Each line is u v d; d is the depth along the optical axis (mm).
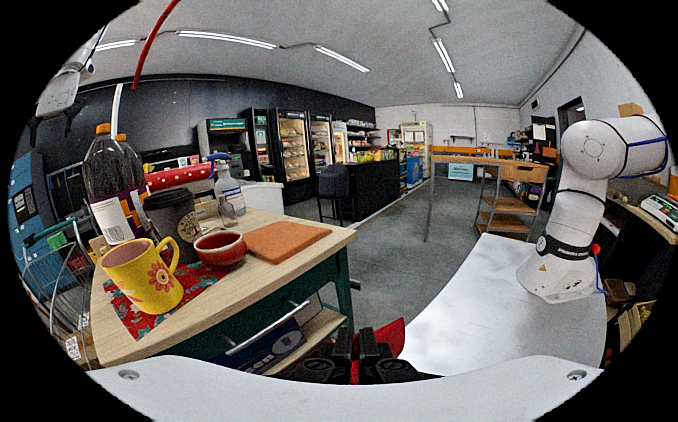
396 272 1358
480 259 392
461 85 2857
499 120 3880
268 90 2742
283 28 1056
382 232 2073
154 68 1015
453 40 1186
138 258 131
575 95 787
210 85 1924
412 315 913
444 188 4052
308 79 2867
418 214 2546
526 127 2981
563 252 195
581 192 174
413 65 2198
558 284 196
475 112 4162
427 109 4882
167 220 229
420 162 4199
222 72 1885
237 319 216
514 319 194
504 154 4230
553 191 2016
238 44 1209
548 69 1015
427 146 4670
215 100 2106
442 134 5011
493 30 693
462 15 599
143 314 131
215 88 2010
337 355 52
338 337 71
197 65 1419
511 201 1572
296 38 1328
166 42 618
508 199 1644
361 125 5178
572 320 123
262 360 279
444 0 413
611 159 79
